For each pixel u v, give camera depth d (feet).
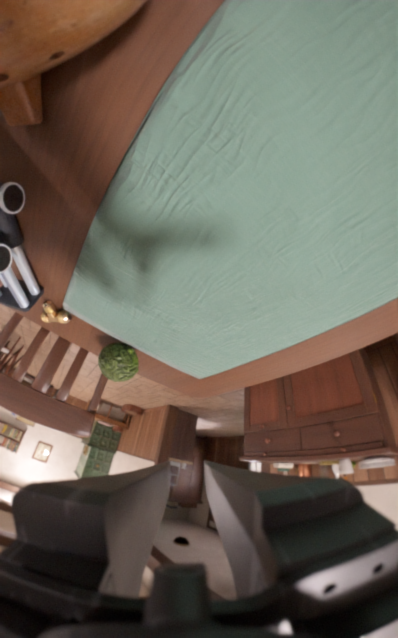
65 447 13.661
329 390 3.254
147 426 11.469
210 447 17.563
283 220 0.397
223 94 0.243
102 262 0.589
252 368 0.966
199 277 0.571
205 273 0.556
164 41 0.199
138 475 0.207
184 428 10.827
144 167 0.366
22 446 11.866
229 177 0.353
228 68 0.210
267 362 0.898
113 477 0.188
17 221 0.540
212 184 0.370
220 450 16.396
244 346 0.789
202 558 7.377
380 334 0.608
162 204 0.422
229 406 9.206
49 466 12.248
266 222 0.410
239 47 0.182
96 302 0.742
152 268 0.574
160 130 0.307
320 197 0.338
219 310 0.660
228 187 0.369
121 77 0.251
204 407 10.014
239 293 0.587
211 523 12.352
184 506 13.636
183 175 0.366
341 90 0.188
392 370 3.227
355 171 0.278
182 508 14.679
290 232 0.413
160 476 0.251
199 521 13.253
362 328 0.608
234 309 0.643
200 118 0.280
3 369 8.401
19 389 1.579
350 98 0.193
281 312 0.608
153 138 0.320
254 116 0.260
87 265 0.611
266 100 0.236
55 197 0.465
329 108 0.217
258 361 0.904
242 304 0.619
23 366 1.674
